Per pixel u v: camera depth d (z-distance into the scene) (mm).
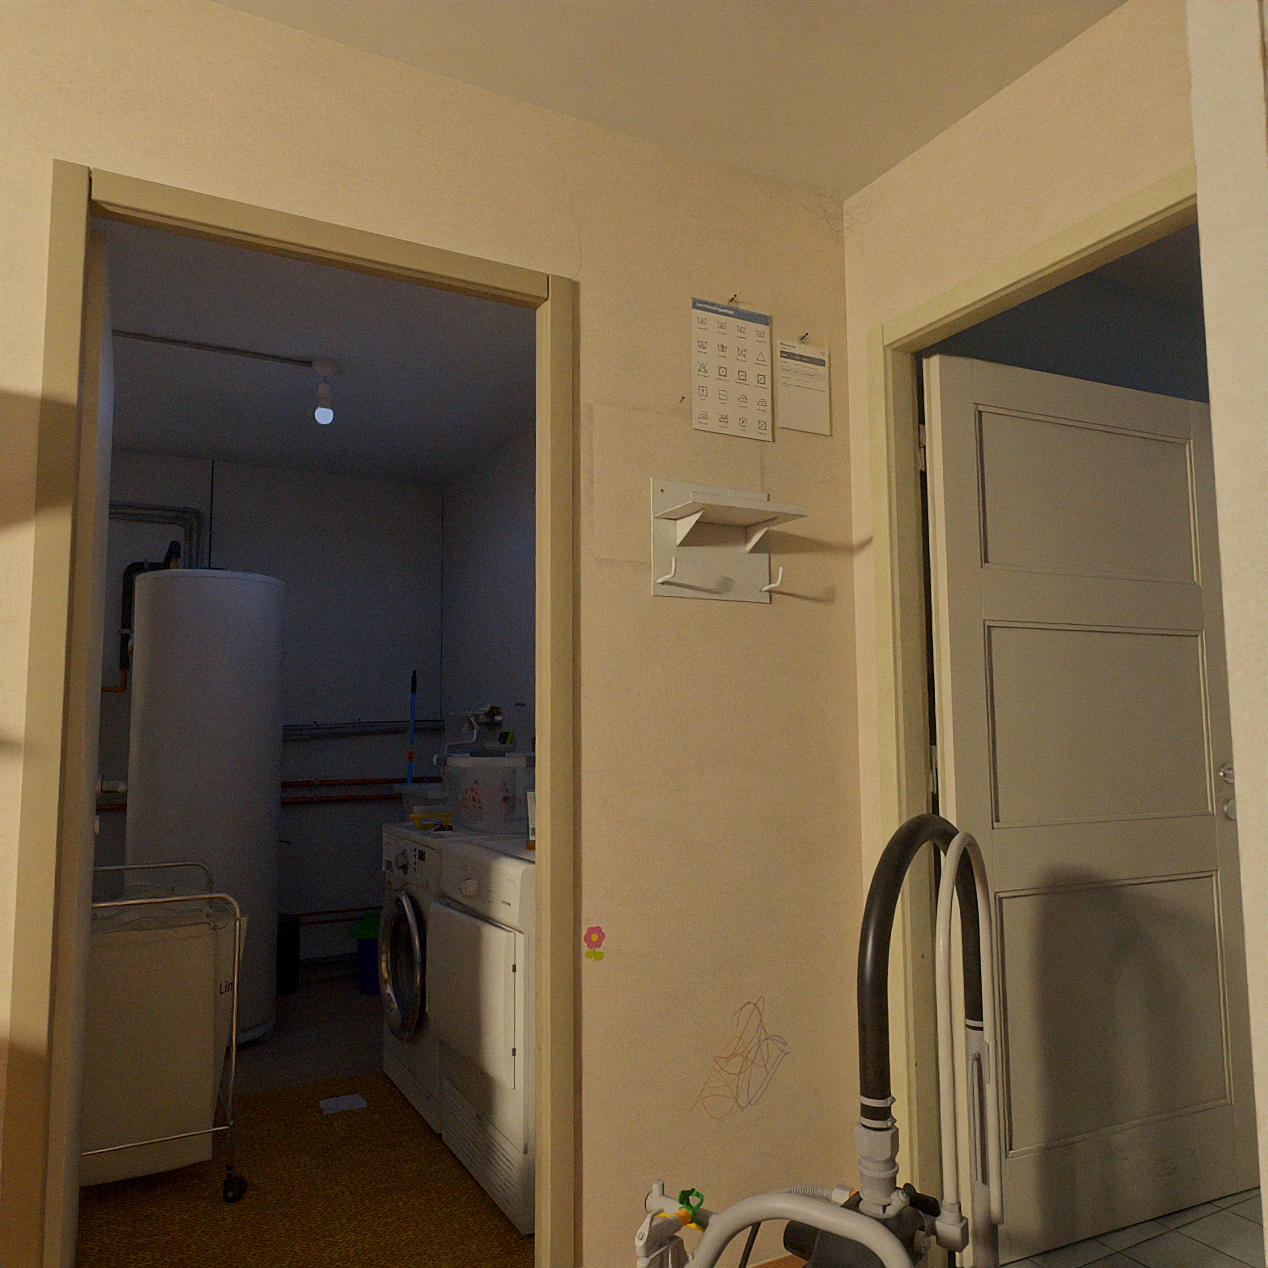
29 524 1517
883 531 2208
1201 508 2618
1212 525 2630
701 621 2090
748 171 2252
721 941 2045
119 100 1631
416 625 5029
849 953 2202
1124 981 2364
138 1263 2160
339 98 1811
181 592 3614
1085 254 1796
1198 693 2564
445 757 3124
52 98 1583
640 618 2019
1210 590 2604
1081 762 2369
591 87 1953
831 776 2221
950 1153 1590
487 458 4574
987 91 1974
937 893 2278
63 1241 1629
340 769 4787
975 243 2016
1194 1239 2238
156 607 3627
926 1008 2121
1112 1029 2334
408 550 5043
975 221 2018
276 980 4075
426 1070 2882
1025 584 2330
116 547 4405
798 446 2258
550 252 1993
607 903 1928
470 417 4014
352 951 4740
